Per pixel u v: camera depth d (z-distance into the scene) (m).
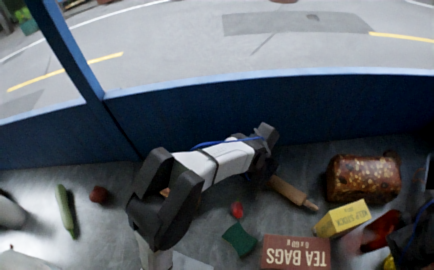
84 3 6.304
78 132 0.660
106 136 0.686
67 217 0.653
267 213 0.644
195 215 0.665
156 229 0.270
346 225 0.438
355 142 0.753
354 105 0.613
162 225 0.267
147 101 0.574
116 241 0.630
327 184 0.650
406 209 0.560
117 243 0.626
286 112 0.635
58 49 0.403
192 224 0.648
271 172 0.610
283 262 0.452
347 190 0.554
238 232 0.594
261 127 0.528
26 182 0.805
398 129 0.723
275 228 0.614
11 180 0.822
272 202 0.663
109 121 0.618
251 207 0.662
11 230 0.660
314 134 0.729
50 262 0.585
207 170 0.317
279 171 0.724
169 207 0.269
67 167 0.831
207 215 0.661
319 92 0.570
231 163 0.386
